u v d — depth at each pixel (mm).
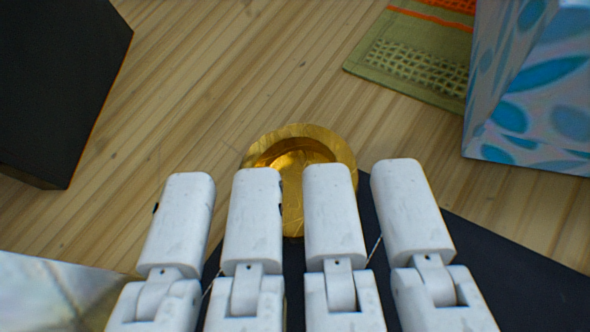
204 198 82
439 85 175
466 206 146
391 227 72
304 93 194
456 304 61
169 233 74
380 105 179
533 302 124
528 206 141
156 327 58
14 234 189
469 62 177
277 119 189
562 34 85
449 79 175
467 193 149
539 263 130
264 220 74
